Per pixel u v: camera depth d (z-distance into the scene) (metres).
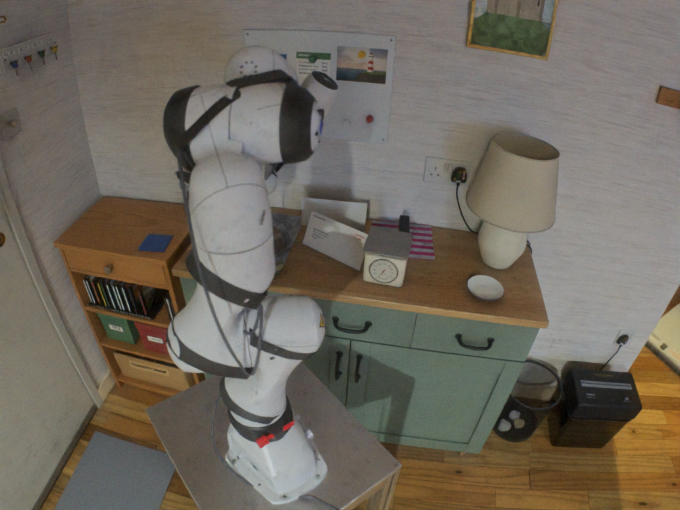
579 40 1.080
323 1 1.158
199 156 0.548
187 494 1.533
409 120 1.330
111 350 1.818
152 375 1.824
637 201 1.323
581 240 1.454
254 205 0.538
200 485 0.806
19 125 1.174
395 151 1.398
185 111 0.544
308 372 1.062
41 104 1.259
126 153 1.569
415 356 1.334
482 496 1.571
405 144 1.378
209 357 0.642
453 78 1.228
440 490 1.599
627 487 1.542
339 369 1.429
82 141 1.526
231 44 1.273
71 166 1.489
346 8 1.160
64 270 1.531
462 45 1.166
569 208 1.394
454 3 1.100
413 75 1.245
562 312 1.651
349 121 1.352
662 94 1.089
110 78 1.393
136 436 1.717
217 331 0.618
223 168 0.513
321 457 0.870
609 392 1.565
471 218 1.488
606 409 1.521
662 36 1.006
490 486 1.606
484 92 1.234
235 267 0.564
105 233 1.462
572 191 1.357
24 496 1.292
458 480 1.633
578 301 1.606
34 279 1.349
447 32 1.152
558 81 1.166
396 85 1.272
